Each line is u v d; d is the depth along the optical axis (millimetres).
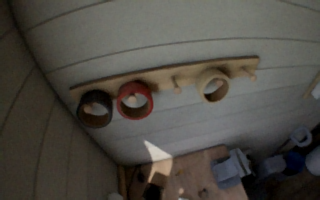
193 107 568
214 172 778
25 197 170
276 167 1067
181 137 716
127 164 788
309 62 540
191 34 346
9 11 143
